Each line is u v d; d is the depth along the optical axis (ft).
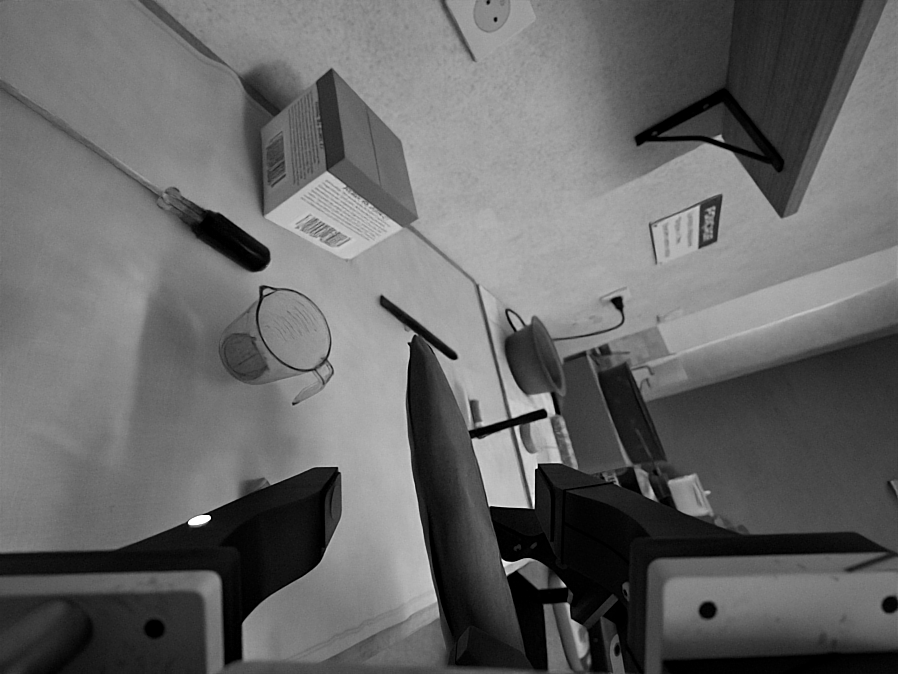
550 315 4.146
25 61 0.872
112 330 0.823
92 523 0.687
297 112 1.386
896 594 0.192
